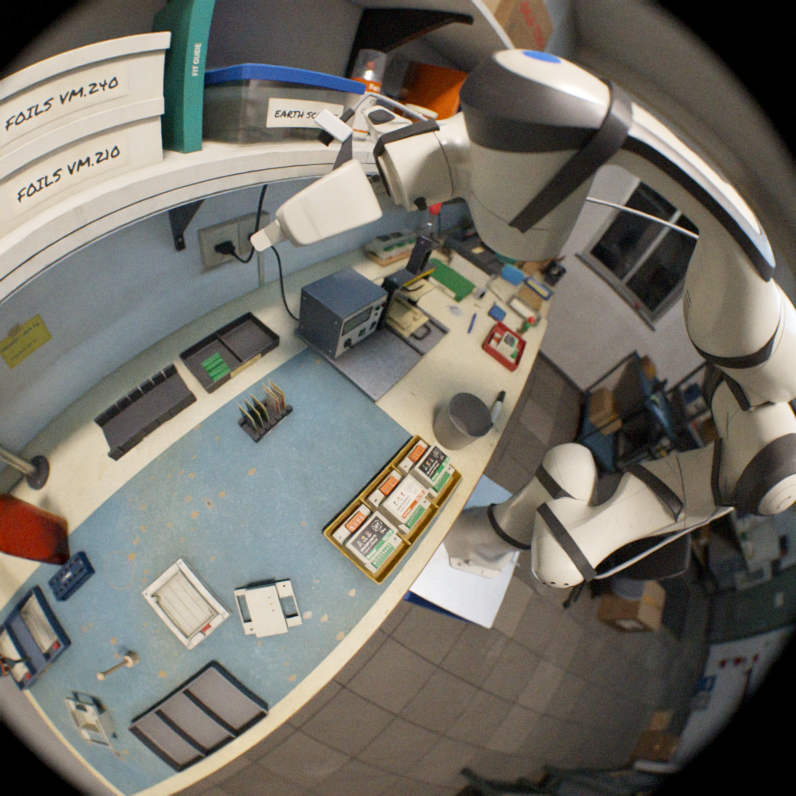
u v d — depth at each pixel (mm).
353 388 582
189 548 341
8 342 197
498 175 129
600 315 1786
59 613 178
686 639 898
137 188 134
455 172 186
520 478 1620
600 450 1785
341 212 171
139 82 78
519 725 686
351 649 318
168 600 275
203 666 242
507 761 513
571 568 267
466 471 541
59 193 97
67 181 96
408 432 557
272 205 527
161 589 281
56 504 279
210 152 188
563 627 1085
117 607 242
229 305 629
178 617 266
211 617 277
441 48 331
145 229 336
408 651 951
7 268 72
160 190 153
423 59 380
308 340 608
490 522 478
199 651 254
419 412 593
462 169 181
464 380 681
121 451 368
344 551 402
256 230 370
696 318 116
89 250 268
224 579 333
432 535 454
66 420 362
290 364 576
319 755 540
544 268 1463
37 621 135
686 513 174
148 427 401
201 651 256
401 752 596
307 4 145
